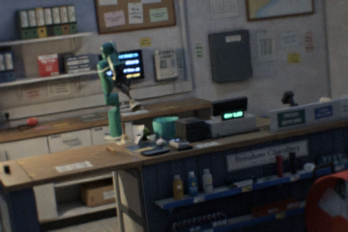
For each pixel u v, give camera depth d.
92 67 6.361
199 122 4.597
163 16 6.542
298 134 4.649
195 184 4.348
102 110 6.448
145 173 4.309
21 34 5.894
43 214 5.890
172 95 6.696
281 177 4.584
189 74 6.708
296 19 7.116
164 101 6.672
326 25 7.248
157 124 4.792
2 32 6.016
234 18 6.847
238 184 4.418
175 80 6.689
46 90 6.226
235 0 6.821
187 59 6.681
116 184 4.871
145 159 4.252
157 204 4.313
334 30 7.131
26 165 4.425
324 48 7.288
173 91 6.662
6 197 4.058
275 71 7.096
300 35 7.157
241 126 4.704
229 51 6.753
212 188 4.404
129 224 4.756
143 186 4.328
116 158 4.355
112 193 6.195
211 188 4.396
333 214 4.134
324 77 7.332
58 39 6.210
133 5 6.418
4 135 5.744
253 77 7.008
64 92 6.288
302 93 7.252
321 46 7.271
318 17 7.213
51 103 6.227
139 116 6.092
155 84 6.616
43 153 5.826
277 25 7.040
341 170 4.872
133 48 6.488
